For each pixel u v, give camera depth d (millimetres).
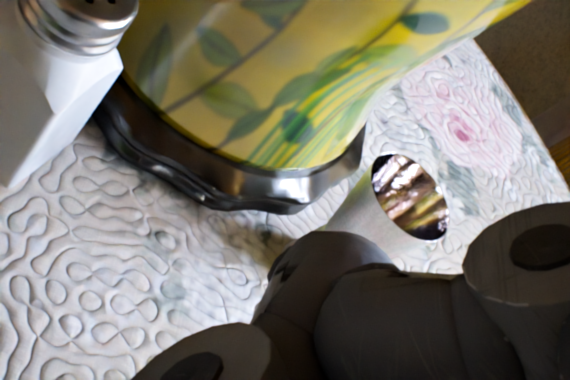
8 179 337
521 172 592
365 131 473
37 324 321
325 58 341
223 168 386
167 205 388
